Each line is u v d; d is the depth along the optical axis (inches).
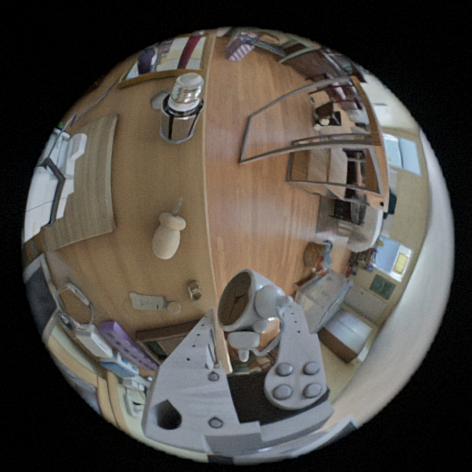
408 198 49.67
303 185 50.65
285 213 54.35
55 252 2.71
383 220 82.42
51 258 2.40
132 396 6.59
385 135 43.14
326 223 74.04
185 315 9.43
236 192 41.46
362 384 26.81
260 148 39.03
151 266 7.05
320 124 42.89
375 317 99.01
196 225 7.61
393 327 46.98
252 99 29.34
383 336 57.56
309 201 59.52
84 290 4.72
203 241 8.16
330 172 32.77
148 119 3.90
